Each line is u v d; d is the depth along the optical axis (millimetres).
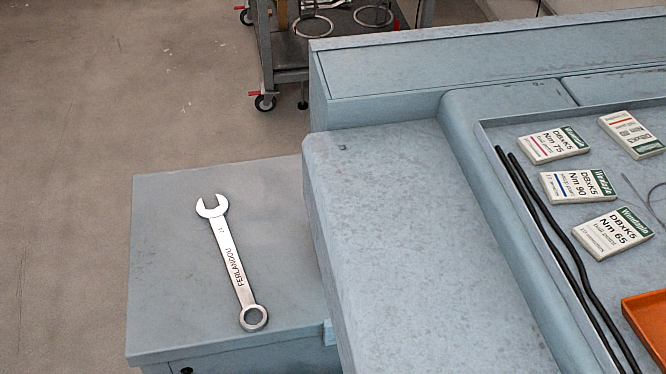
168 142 2556
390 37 693
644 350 422
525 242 495
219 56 2998
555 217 506
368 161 608
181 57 2986
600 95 629
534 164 548
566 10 2544
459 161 605
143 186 984
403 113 644
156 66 2930
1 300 2006
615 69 662
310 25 2818
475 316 486
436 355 462
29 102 2723
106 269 2100
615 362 410
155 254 889
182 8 3306
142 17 3235
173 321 813
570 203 516
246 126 2636
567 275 460
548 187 520
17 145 2526
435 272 515
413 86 634
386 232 545
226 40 3097
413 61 665
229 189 983
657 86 641
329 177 591
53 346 1894
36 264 2109
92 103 2726
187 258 886
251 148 2540
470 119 598
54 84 2817
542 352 465
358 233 543
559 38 702
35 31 3122
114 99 2749
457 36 699
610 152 563
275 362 881
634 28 721
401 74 648
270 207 958
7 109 2686
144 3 3335
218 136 2588
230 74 2897
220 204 950
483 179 553
